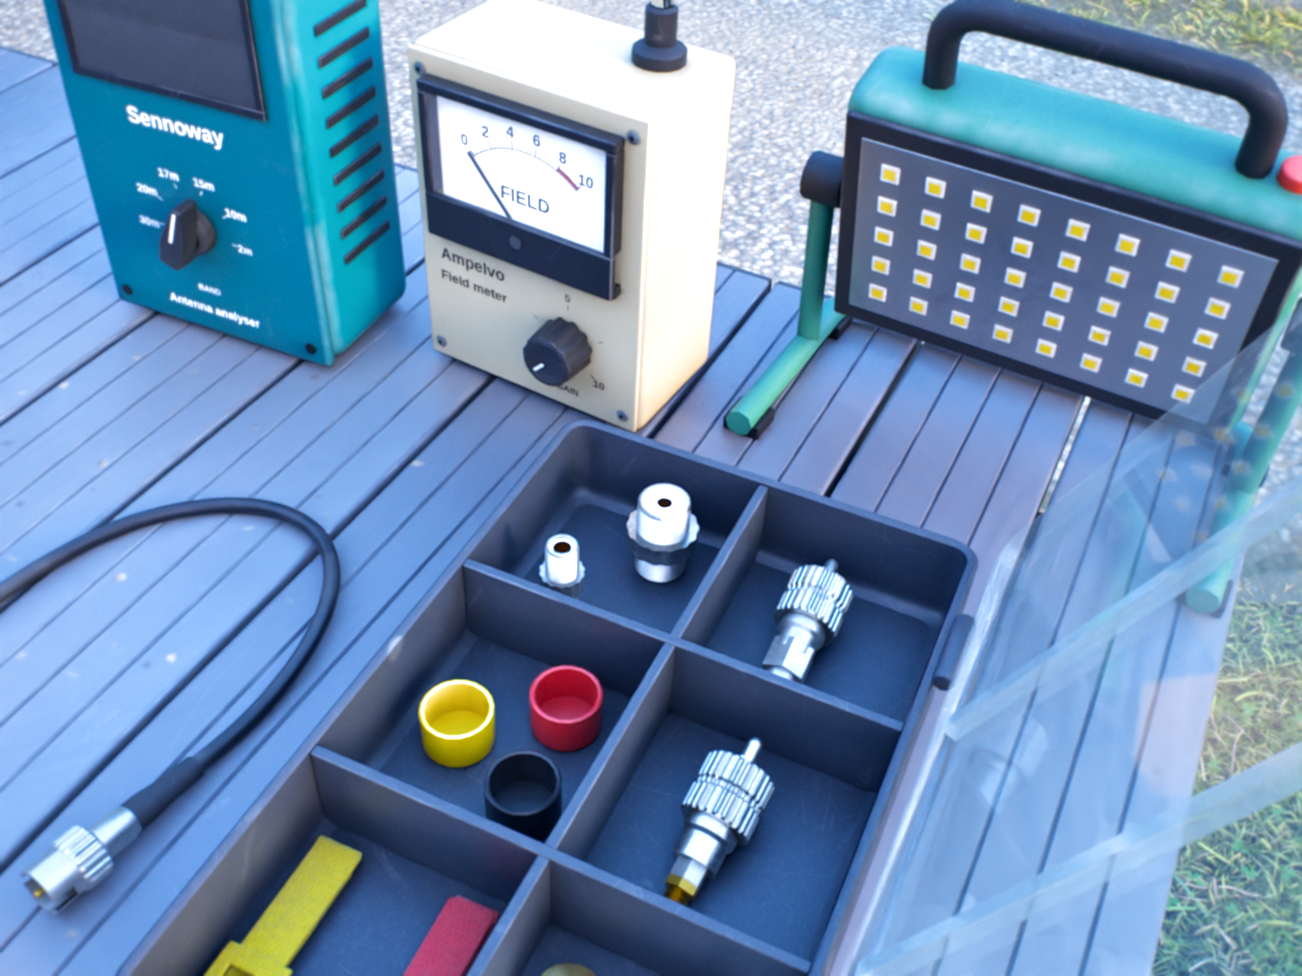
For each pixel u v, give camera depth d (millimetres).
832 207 426
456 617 354
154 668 355
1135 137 352
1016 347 411
